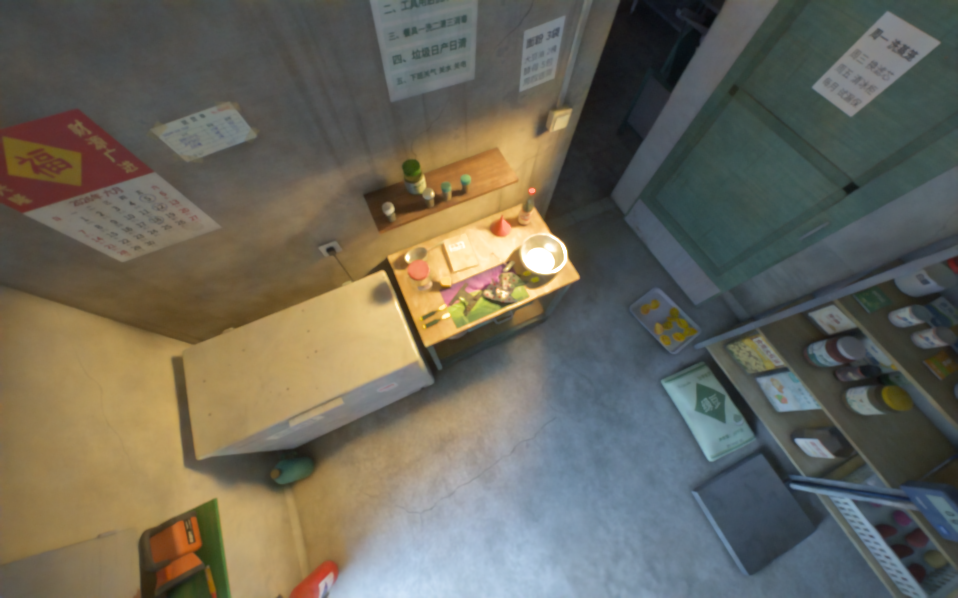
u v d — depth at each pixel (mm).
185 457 1423
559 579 1899
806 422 2103
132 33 695
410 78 1027
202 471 1479
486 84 1161
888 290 1499
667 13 3655
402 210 1322
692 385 2212
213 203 1105
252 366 1534
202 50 765
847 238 1721
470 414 2246
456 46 1003
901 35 1159
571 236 2786
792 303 1946
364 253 1706
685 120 2034
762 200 1786
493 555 1945
